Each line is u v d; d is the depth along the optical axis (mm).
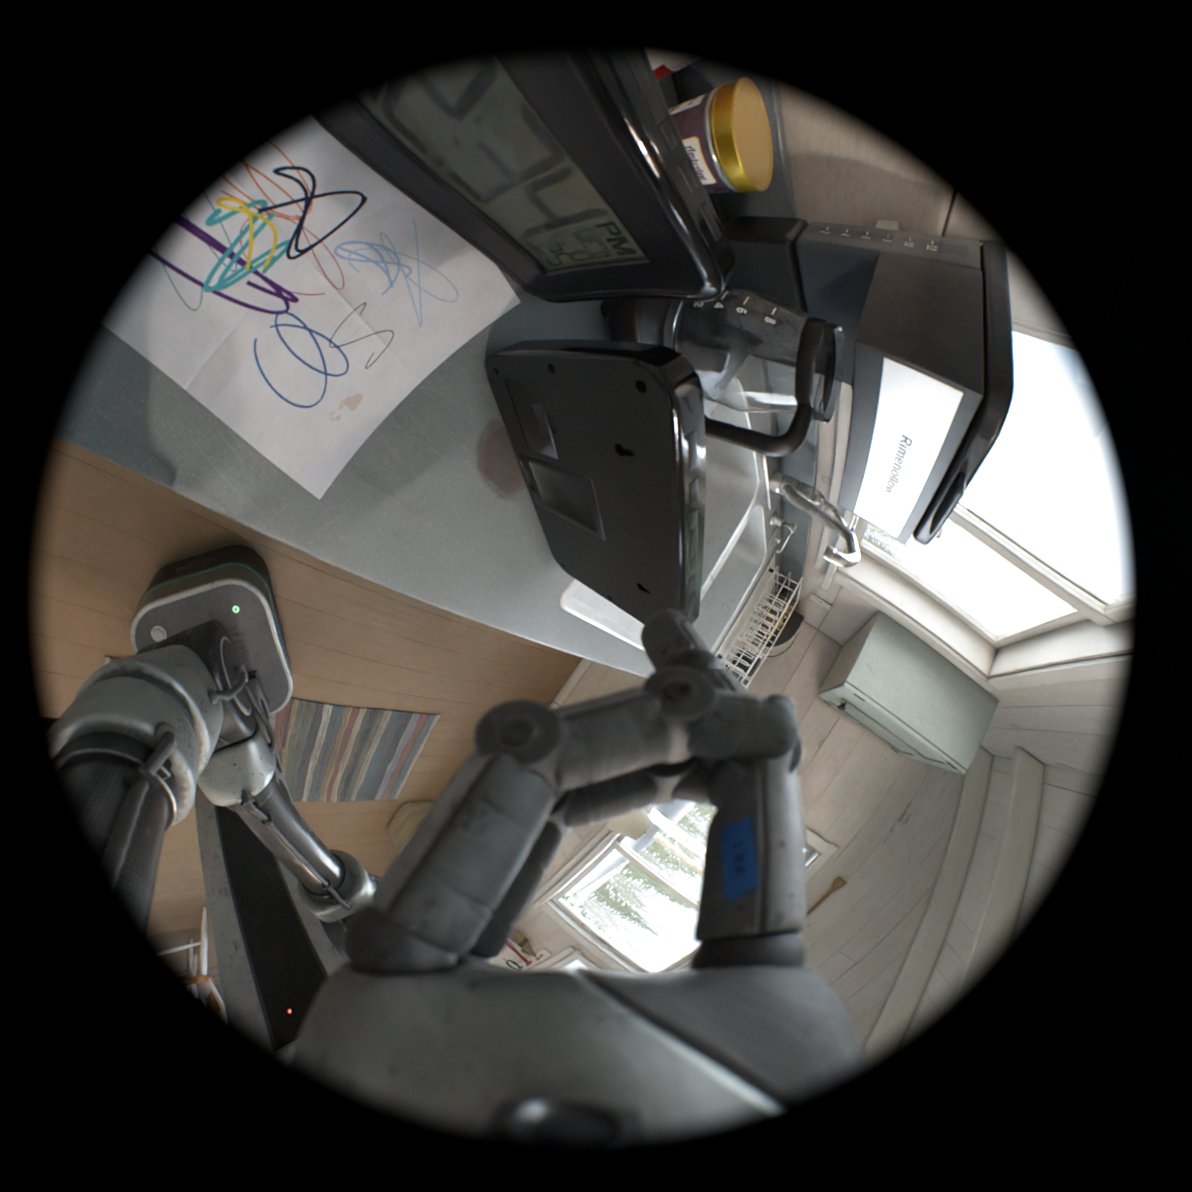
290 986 186
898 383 124
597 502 247
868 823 1289
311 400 152
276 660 751
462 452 254
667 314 253
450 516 276
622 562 280
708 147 105
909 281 105
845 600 1228
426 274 150
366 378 171
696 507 202
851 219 161
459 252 152
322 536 204
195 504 550
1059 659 317
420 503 251
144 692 72
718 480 790
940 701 805
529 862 64
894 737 1097
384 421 198
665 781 82
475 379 227
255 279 79
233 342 91
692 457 172
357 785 1501
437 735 1807
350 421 180
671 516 200
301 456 166
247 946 200
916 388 115
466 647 1667
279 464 156
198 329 72
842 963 933
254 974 173
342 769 1386
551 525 329
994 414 81
